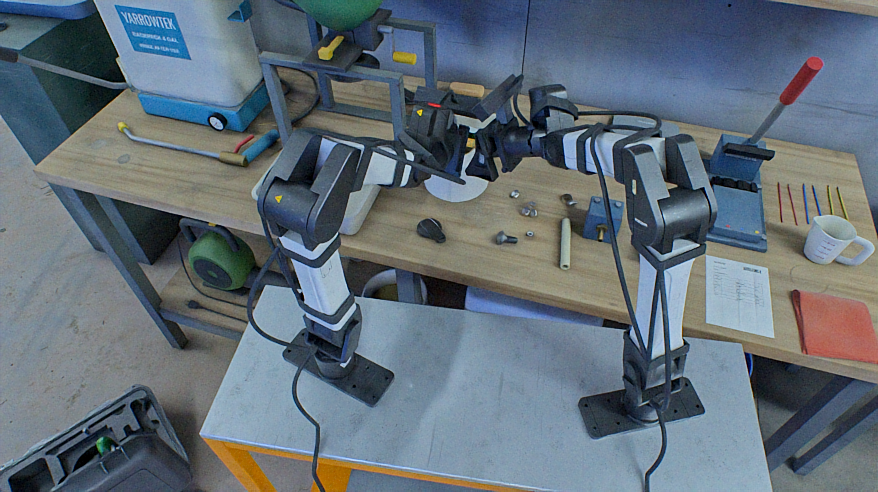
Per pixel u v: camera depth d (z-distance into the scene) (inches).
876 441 70.92
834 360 39.73
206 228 68.25
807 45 49.28
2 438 72.61
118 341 82.63
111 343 82.40
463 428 35.52
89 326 84.42
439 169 36.44
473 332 40.26
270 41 67.49
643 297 30.70
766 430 72.32
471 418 35.96
